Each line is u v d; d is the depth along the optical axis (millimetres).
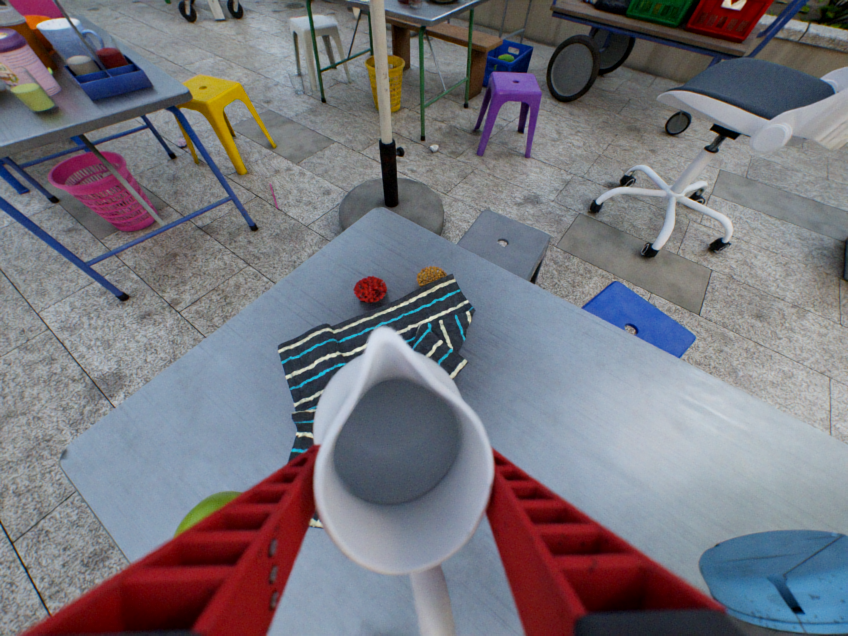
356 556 78
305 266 509
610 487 346
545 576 57
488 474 87
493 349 436
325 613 281
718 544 219
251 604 56
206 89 1330
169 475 337
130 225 1232
